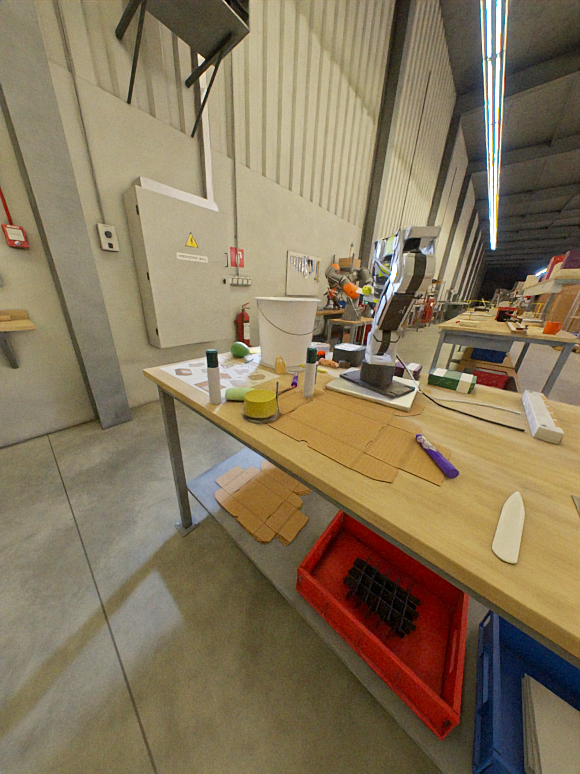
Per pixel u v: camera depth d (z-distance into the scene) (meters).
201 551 1.065
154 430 1.948
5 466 1.509
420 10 4.186
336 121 3.361
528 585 0.253
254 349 1.207
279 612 0.873
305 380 0.666
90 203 1.682
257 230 2.822
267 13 2.238
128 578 0.957
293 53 2.589
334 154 3.499
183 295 2.097
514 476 0.408
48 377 1.766
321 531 0.918
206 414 0.606
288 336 0.891
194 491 1.077
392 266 0.567
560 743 0.469
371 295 0.889
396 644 0.618
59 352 1.774
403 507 0.340
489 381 2.224
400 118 4.726
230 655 0.766
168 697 0.683
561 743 0.469
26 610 0.852
